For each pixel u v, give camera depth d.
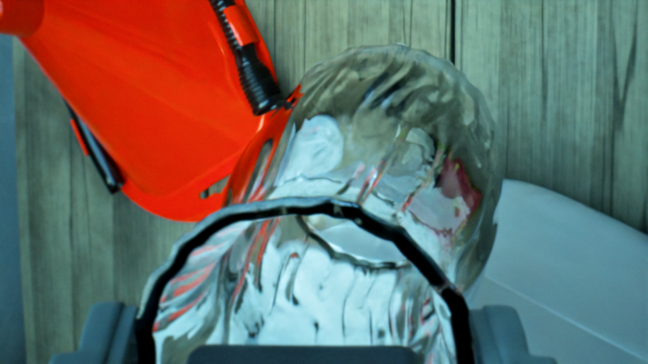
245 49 0.766
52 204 0.867
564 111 0.694
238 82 0.774
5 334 1.148
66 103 0.833
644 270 0.600
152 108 0.767
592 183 0.688
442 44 0.726
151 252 0.828
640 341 0.511
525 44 0.703
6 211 1.113
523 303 0.509
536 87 0.701
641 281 0.583
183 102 0.765
